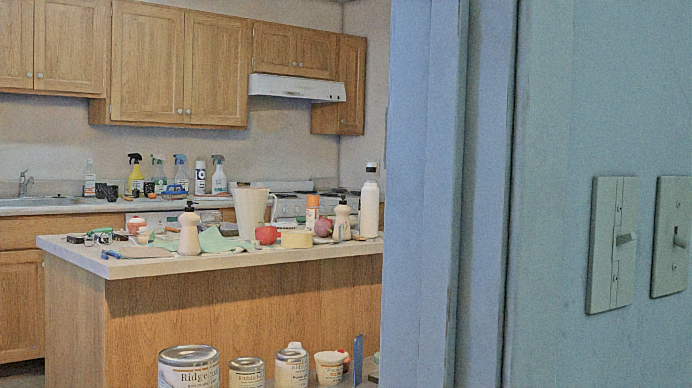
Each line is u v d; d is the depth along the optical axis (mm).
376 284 2749
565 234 540
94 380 2136
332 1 5509
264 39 4761
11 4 3715
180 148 4765
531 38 475
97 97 4072
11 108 4053
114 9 4077
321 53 5076
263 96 5157
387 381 585
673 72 636
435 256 524
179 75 4374
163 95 4316
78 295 2233
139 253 2157
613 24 563
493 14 490
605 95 563
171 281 2182
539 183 493
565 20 499
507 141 485
